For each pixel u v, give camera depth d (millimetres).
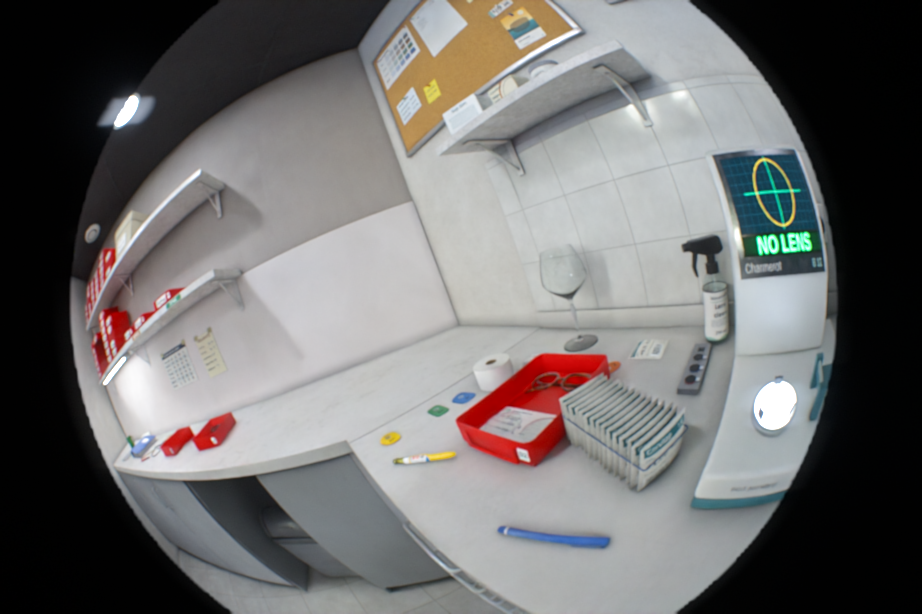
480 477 391
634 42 311
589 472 315
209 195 984
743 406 171
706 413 278
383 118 1174
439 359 983
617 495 251
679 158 407
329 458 640
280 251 1140
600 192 608
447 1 563
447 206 1086
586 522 234
